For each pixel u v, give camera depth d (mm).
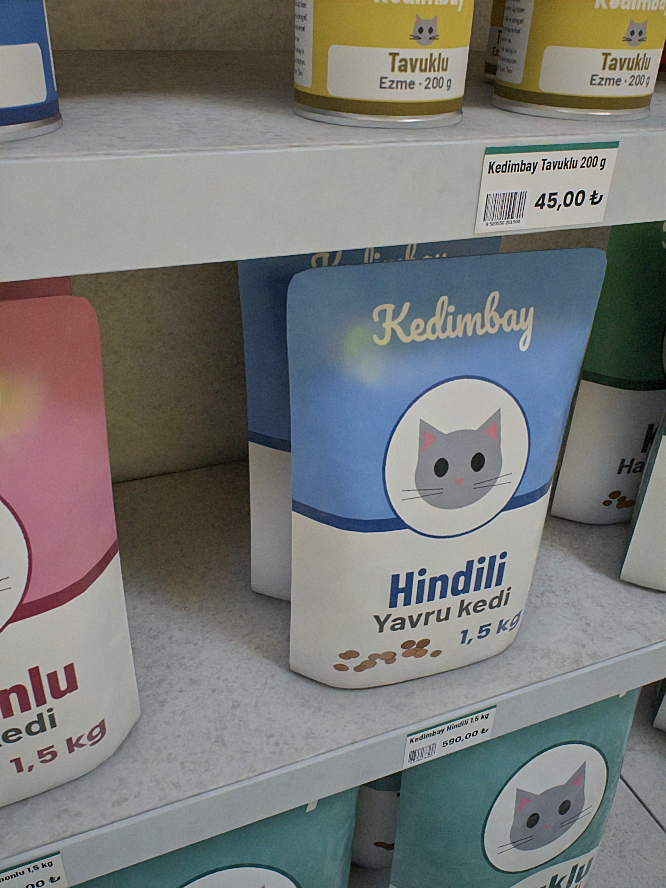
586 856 775
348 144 292
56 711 407
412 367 413
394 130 313
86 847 428
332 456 422
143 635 551
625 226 555
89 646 405
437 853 693
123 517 665
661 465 556
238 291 671
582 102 347
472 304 419
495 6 437
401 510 437
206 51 550
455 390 423
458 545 461
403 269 396
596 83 343
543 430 452
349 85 310
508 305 426
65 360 352
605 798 744
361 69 305
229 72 453
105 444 382
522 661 543
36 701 396
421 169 303
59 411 355
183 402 704
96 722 433
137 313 646
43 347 346
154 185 268
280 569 562
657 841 969
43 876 426
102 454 382
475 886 711
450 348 419
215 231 284
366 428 414
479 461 441
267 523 546
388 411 414
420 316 412
